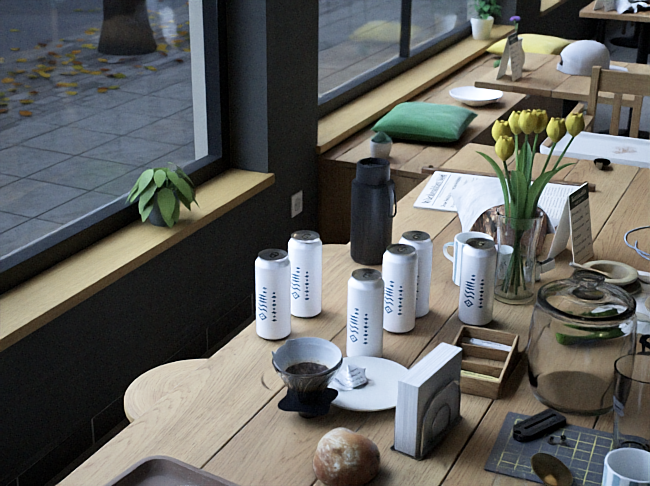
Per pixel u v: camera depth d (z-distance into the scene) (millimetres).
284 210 3776
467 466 1567
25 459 2657
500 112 4575
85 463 1566
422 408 1563
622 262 2291
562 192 2680
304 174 3877
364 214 2214
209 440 1625
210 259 3342
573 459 1581
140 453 1591
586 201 2280
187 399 1738
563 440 1612
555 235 2252
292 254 1974
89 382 2852
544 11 6708
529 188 1988
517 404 1733
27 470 2674
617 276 2185
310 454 1592
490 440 1633
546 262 2208
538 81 3896
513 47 3892
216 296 3422
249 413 1699
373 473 1521
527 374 1827
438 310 2060
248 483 1522
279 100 3587
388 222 2234
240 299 3583
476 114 4358
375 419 1685
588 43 3996
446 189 2700
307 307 2006
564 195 2660
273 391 1764
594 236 2431
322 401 1680
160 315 3125
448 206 2589
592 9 5355
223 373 1820
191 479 1513
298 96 3716
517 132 2054
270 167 3614
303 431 1651
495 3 5698
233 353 1888
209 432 1646
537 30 6712
